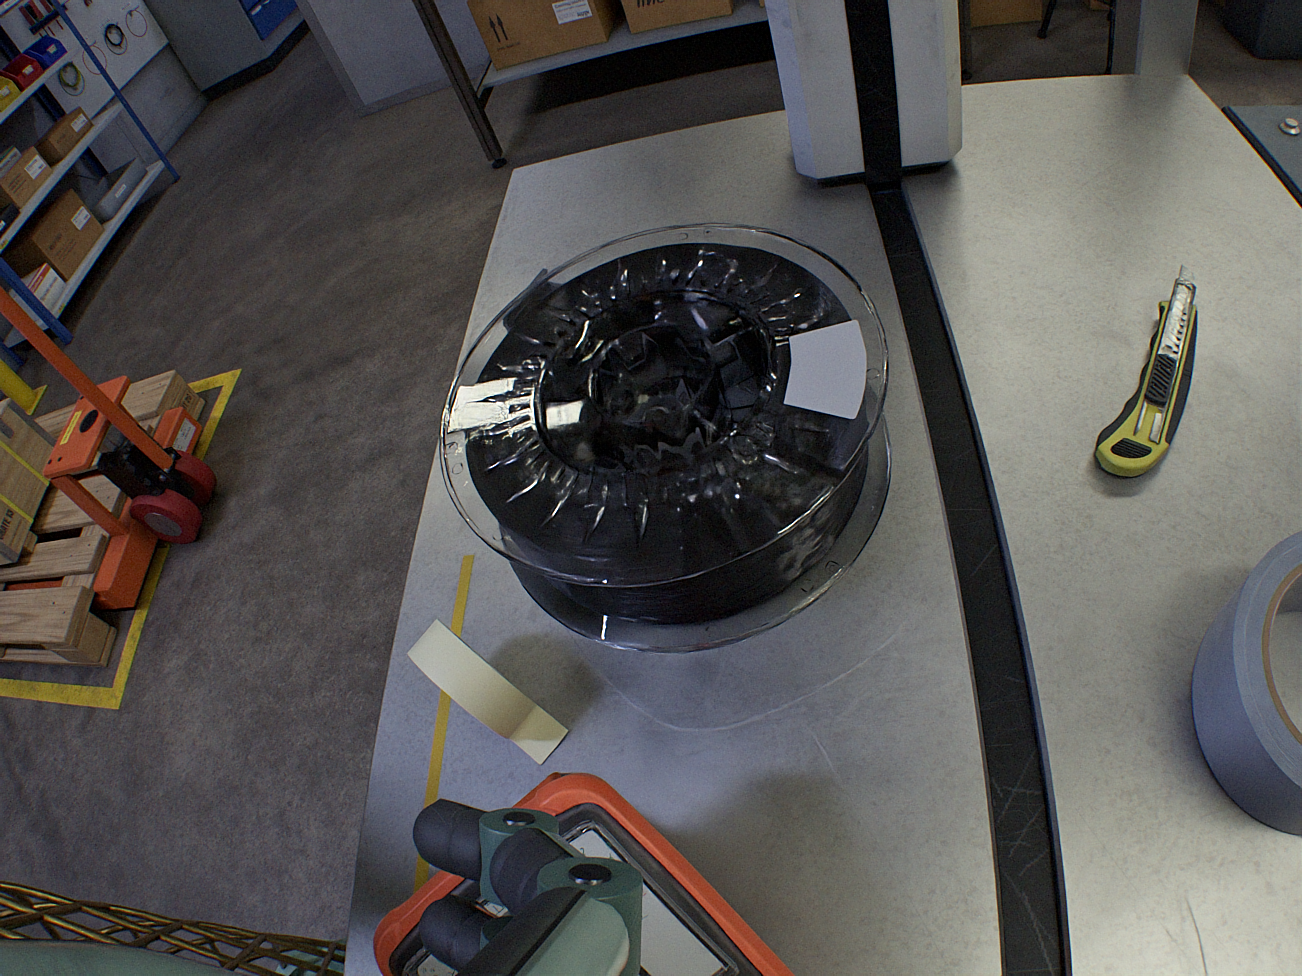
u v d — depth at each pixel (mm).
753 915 254
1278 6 1523
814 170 459
